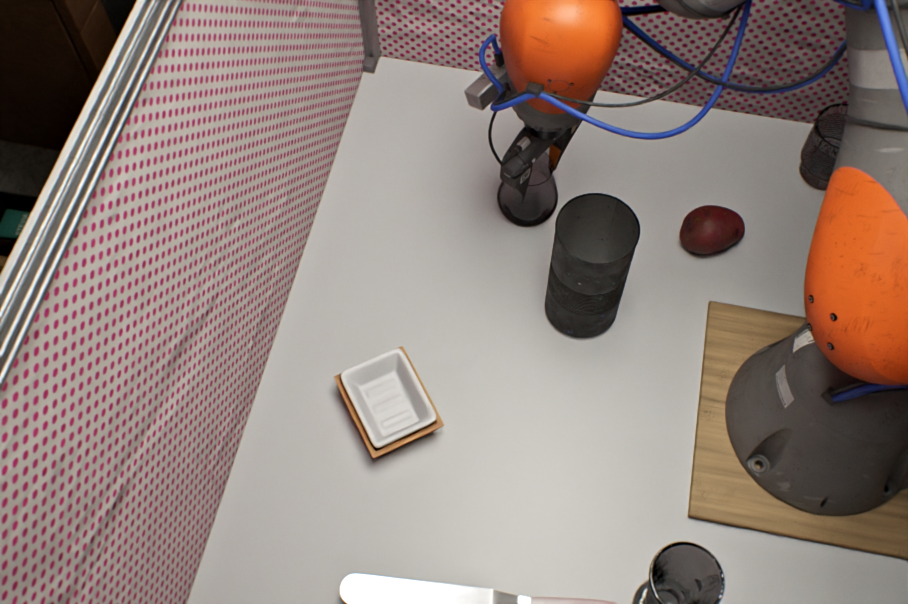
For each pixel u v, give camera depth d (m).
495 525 1.188
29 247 0.669
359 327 1.315
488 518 1.192
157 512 1.002
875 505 1.181
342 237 1.383
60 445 0.772
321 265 1.361
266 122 1.121
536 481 1.215
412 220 1.398
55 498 0.780
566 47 0.973
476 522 1.189
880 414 1.031
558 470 1.222
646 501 1.203
